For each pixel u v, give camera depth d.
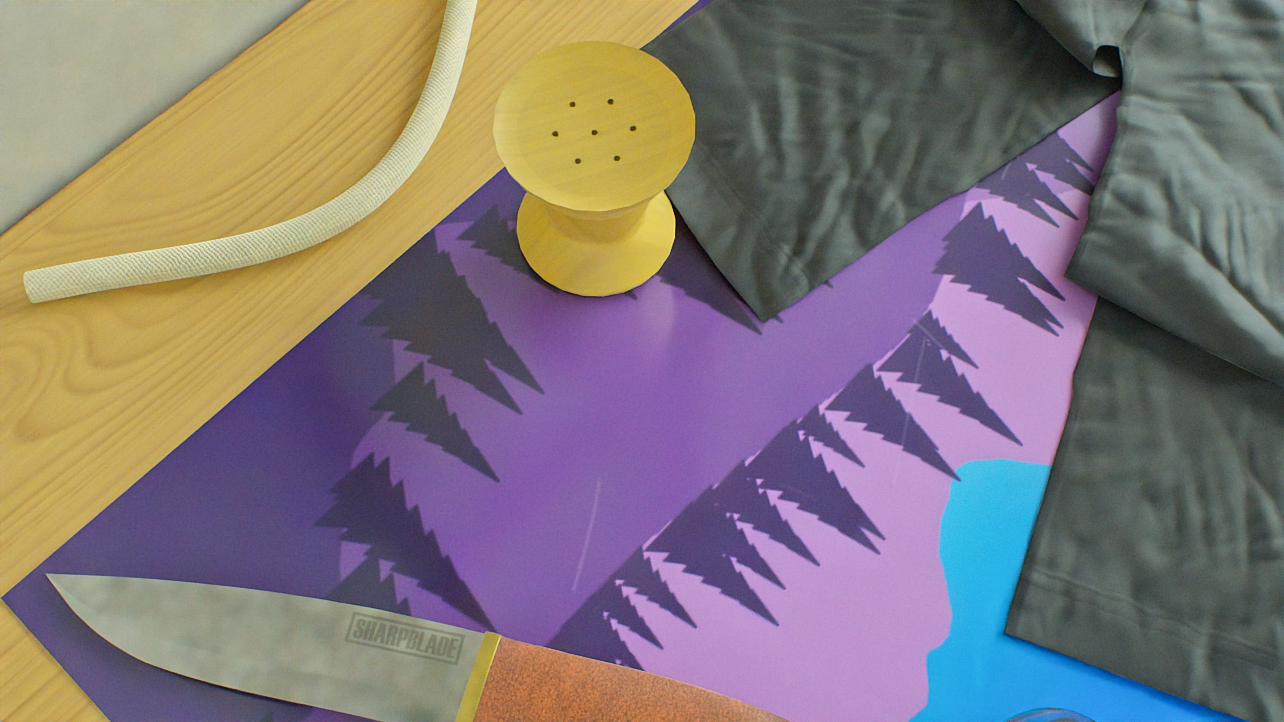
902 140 0.486
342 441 0.436
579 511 0.429
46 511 0.426
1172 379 0.450
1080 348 0.456
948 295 0.463
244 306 0.456
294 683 0.399
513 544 0.424
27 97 0.442
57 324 0.452
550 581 0.419
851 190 0.477
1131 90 0.491
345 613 0.409
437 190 0.476
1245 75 0.497
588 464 0.435
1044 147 0.489
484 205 0.473
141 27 0.461
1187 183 0.473
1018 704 0.408
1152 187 0.470
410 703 0.398
